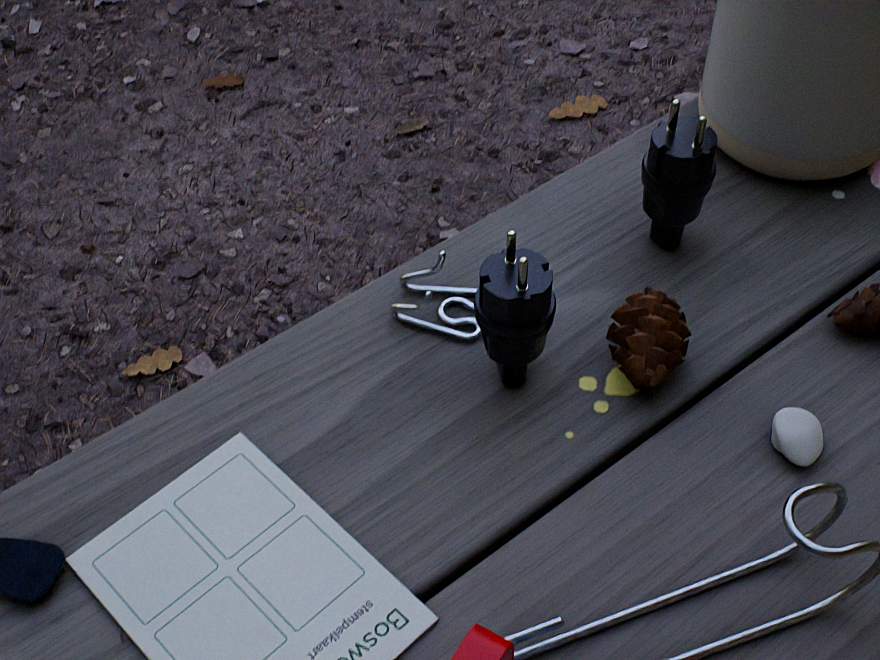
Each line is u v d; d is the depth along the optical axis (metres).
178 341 1.222
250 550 0.510
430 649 0.479
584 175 0.688
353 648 0.477
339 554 0.508
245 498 0.529
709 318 0.605
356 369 0.586
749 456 0.543
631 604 0.491
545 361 0.587
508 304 0.513
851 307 0.584
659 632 0.482
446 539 0.516
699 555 0.507
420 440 0.554
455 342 0.597
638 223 0.658
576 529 0.518
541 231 0.655
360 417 0.564
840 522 0.517
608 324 0.604
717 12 0.649
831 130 0.634
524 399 0.570
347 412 0.567
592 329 0.602
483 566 0.506
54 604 0.497
